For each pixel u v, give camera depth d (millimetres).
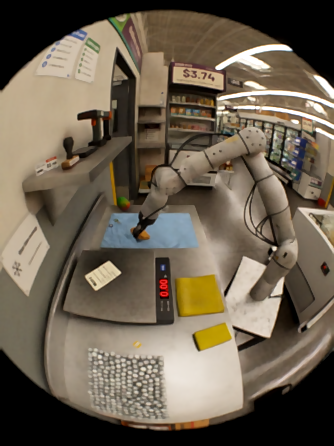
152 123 2589
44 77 164
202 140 3434
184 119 3123
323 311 759
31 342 173
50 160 314
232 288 676
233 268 1713
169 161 2942
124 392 187
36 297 296
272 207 439
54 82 237
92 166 310
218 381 247
